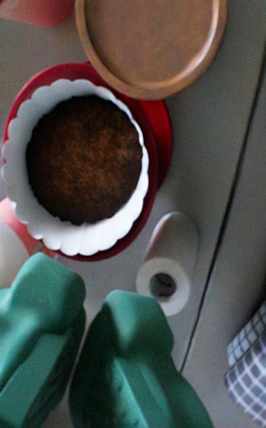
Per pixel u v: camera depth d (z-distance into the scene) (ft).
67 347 0.260
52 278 0.260
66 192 0.918
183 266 0.925
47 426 1.620
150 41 0.677
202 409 0.255
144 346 0.266
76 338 0.271
